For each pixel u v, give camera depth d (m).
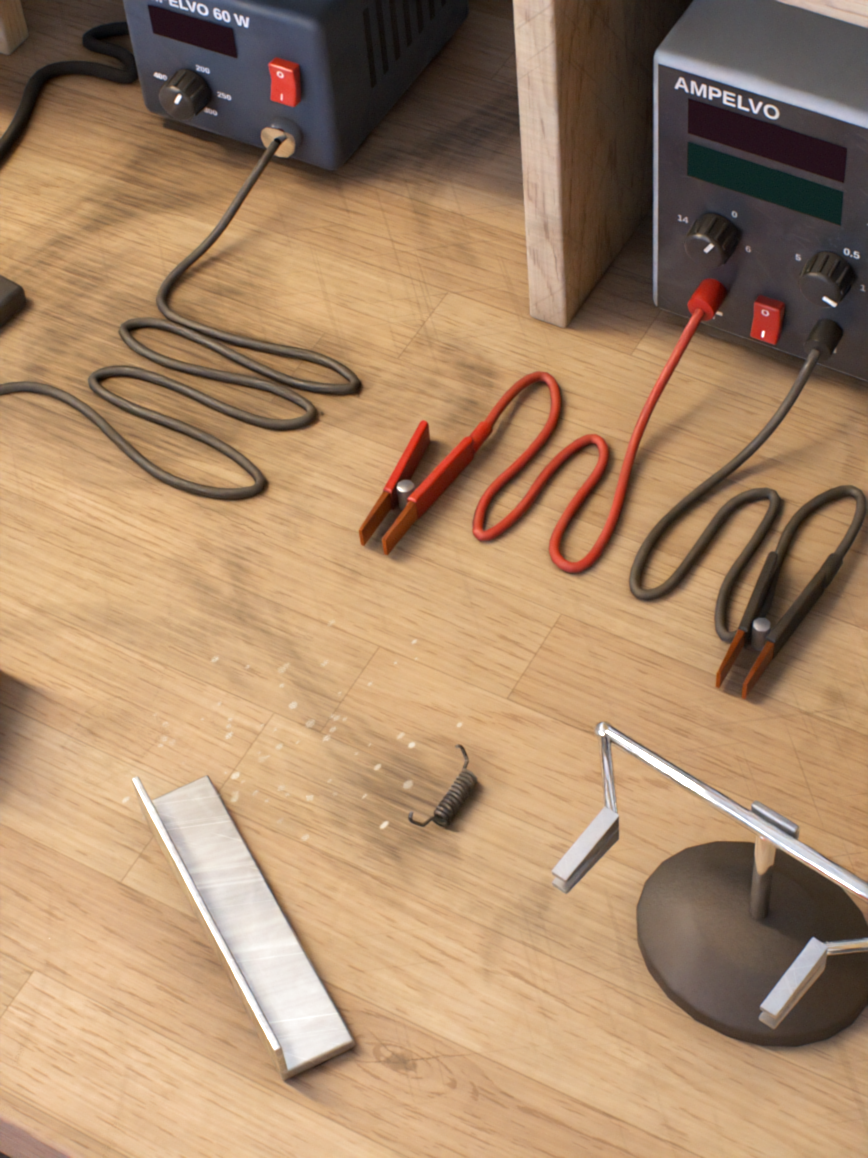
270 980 0.795
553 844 0.827
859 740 0.844
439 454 0.943
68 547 0.928
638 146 0.978
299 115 1.018
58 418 0.972
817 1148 0.748
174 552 0.922
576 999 0.789
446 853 0.828
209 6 0.992
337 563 0.913
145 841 0.841
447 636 0.887
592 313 0.986
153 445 0.958
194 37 1.012
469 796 0.842
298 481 0.940
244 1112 0.772
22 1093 0.781
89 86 1.105
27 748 0.870
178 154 1.069
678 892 0.792
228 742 0.865
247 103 1.030
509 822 0.834
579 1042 0.779
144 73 1.051
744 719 0.854
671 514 0.909
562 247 0.942
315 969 0.803
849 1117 0.753
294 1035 0.781
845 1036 0.772
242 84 1.022
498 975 0.797
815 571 0.893
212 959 0.809
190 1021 0.794
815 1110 0.756
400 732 0.862
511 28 1.108
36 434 0.967
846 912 0.786
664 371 0.931
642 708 0.860
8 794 0.857
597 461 0.931
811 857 0.723
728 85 0.852
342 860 0.830
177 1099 0.776
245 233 1.032
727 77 0.851
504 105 1.073
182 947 0.813
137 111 1.090
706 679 0.866
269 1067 0.781
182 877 0.802
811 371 0.915
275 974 0.796
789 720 0.852
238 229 1.034
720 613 0.879
